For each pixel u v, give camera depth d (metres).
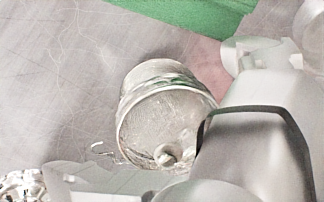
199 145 0.229
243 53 0.316
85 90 0.441
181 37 0.431
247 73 0.252
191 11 0.412
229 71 0.332
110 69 0.435
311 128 0.226
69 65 0.428
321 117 0.239
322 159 0.237
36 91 0.434
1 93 0.430
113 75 0.438
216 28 0.423
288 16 0.438
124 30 0.420
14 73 0.423
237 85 0.243
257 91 0.232
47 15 0.404
